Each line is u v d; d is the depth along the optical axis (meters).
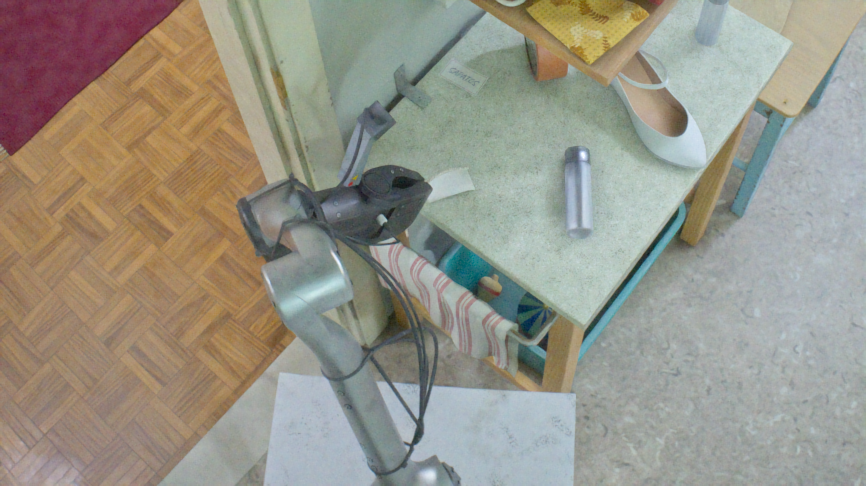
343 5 1.319
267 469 1.221
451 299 1.429
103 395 1.980
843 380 2.017
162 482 1.871
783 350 2.062
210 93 2.444
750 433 1.954
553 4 1.234
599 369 2.044
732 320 2.106
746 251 2.203
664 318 2.111
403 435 1.254
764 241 2.217
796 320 2.103
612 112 1.560
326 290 0.929
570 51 1.203
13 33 2.538
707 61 1.617
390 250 1.478
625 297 1.915
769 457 1.922
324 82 1.354
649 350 2.068
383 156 1.512
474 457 1.238
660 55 1.624
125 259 2.174
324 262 0.935
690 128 1.498
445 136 1.533
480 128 1.542
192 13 2.590
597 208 1.462
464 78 1.595
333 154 1.484
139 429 1.940
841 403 1.986
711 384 2.021
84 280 2.139
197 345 2.060
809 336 2.080
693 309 2.123
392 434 1.043
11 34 2.536
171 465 1.898
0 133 2.356
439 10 1.565
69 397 1.972
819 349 2.061
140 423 1.948
